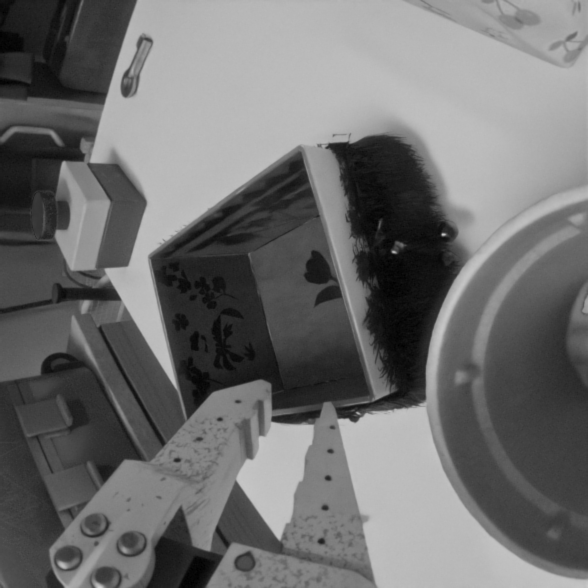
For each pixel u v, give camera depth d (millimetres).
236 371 258
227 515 521
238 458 140
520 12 122
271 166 171
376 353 153
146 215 379
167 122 347
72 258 366
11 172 1226
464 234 193
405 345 160
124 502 96
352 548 98
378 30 211
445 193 197
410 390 157
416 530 220
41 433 486
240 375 259
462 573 202
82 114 1622
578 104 152
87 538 87
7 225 1456
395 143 188
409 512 223
